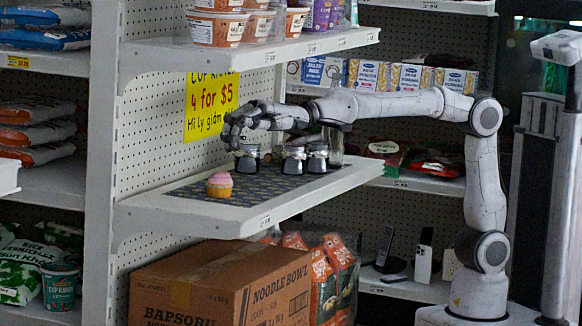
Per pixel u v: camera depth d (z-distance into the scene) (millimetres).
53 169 3443
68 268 3307
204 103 3523
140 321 3209
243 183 3412
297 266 3412
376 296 5295
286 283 3361
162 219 3088
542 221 3741
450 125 5514
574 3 4683
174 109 3381
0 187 1695
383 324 5301
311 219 5807
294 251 3483
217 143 3626
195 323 3151
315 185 3445
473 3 4968
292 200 3260
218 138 3627
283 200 3254
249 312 3183
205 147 3564
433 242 5613
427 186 5139
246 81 3742
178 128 3413
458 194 5097
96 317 3174
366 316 5323
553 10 4714
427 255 5276
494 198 3620
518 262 3823
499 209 3630
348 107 3358
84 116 3645
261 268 3307
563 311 3746
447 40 5468
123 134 3167
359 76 5202
